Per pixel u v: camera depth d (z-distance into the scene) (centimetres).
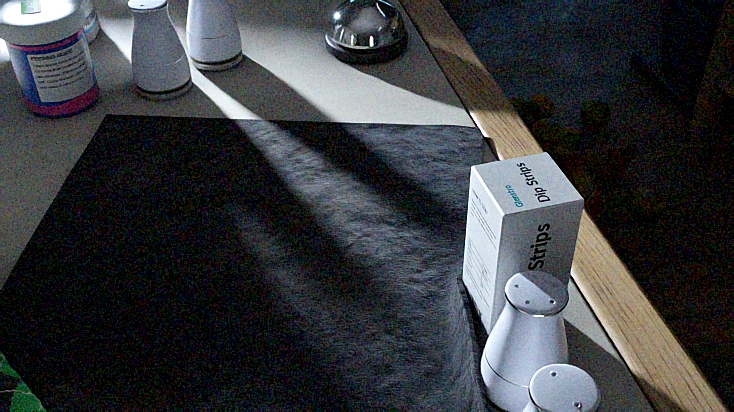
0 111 77.7
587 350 54.6
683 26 239.3
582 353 54.4
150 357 54.1
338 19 83.0
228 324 56.2
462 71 82.1
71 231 63.8
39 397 51.8
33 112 76.8
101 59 84.9
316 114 76.6
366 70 82.6
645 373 53.0
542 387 41.2
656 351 54.4
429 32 88.4
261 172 69.2
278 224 64.1
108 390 52.1
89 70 76.5
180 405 51.2
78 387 52.4
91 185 68.2
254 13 92.4
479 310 53.9
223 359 53.9
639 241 196.8
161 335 55.6
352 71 82.5
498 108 76.9
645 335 55.4
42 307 57.7
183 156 71.1
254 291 58.6
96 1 95.1
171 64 76.9
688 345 172.2
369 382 52.3
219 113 77.0
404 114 76.4
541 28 278.8
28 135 74.6
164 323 56.4
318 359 53.8
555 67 259.1
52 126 75.7
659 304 181.1
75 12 72.3
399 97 78.7
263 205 65.9
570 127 219.7
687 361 53.7
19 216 66.0
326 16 91.6
